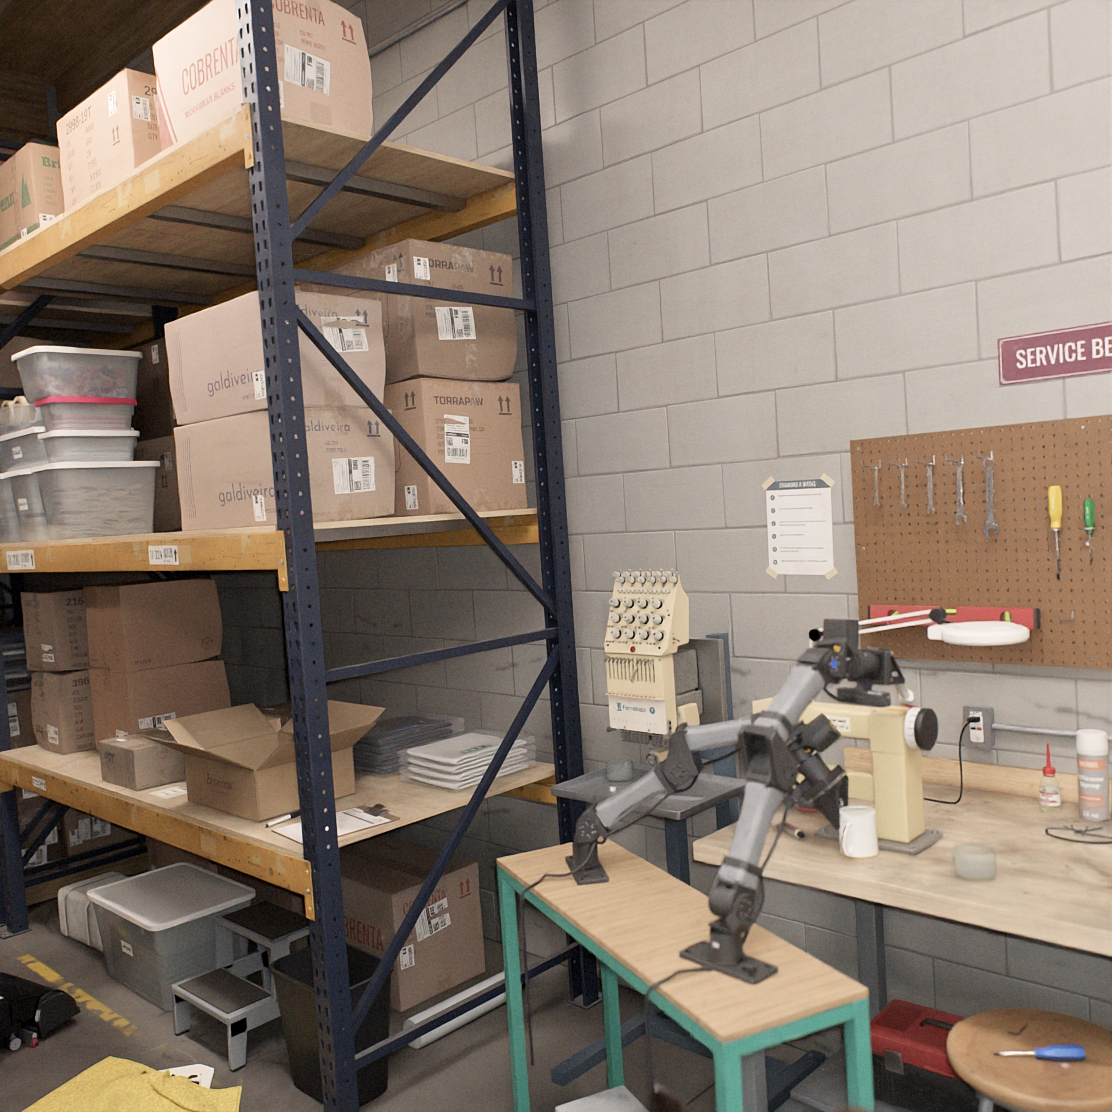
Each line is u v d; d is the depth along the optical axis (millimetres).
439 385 3308
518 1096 2653
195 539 3149
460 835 3220
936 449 2751
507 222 3813
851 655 2149
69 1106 3144
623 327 3479
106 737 4334
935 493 2764
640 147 3369
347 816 3197
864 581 2925
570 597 3555
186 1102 3089
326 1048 2874
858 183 2867
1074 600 2545
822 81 2916
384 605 4523
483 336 3427
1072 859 2210
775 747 1987
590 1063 3198
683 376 3327
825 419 2996
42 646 4460
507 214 3572
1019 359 2610
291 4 3002
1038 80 2529
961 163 2671
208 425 3156
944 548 2759
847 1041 1848
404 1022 3421
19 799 4921
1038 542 2592
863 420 2915
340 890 2871
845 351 2935
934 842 2365
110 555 3576
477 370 3413
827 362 2977
